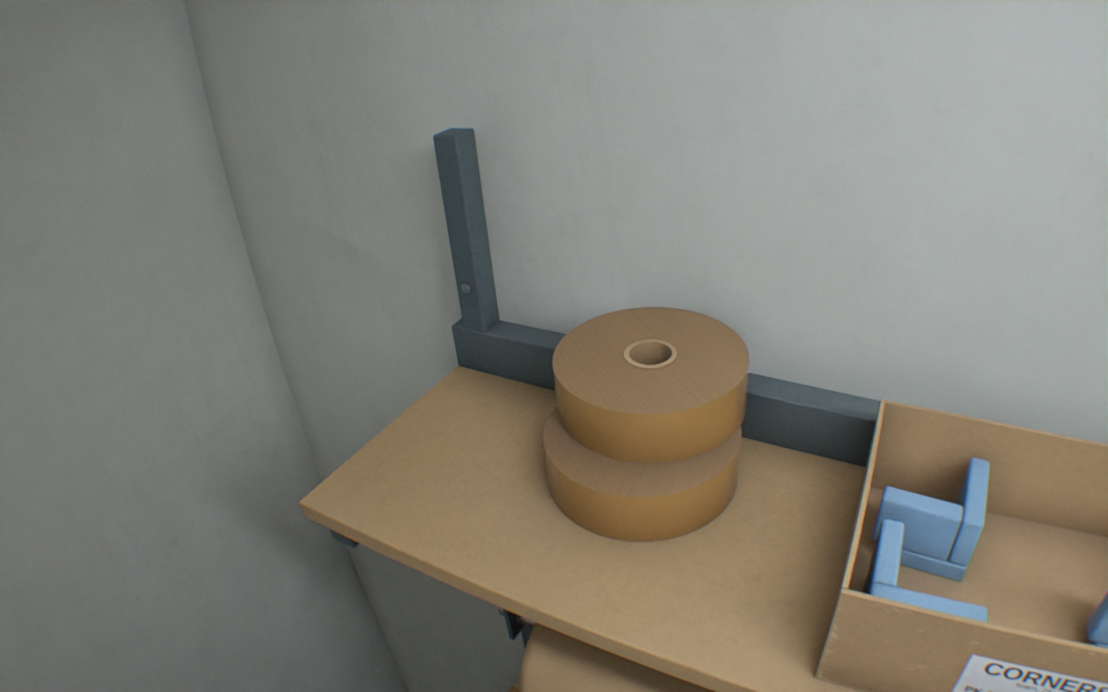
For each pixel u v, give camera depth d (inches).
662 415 19.97
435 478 24.02
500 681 51.09
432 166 28.80
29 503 29.32
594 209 25.95
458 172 25.15
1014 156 17.56
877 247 21.18
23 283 27.53
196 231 35.73
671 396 20.58
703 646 17.25
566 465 21.22
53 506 30.56
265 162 34.25
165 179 33.27
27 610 29.58
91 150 29.19
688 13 20.42
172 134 32.98
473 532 21.63
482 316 28.31
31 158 26.60
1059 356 19.51
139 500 35.31
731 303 25.02
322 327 38.79
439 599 48.66
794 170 21.36
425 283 32.60
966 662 13.41
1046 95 16.26
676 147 23.04
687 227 24.39
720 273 24.64
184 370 36.78
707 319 24.22
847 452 22.64
